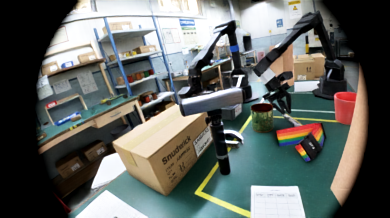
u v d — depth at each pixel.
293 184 0.326
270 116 0.517
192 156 0.455
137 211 0.348
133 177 0.471
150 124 0.495
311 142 0.389
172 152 0.380
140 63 2.576
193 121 0.446
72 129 1.255
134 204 0.370
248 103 0.836
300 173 0.348
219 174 0.411
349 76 2.970
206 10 4.040
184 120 0.460
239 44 4.805
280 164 0.392
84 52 1.839
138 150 0.353
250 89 0.868
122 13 2.161
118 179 0.475
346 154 0.232
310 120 0.545
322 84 0.703
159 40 2.327
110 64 1.997
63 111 1.701
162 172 0.357
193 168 0.456
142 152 0.341
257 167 0.403
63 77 1.665
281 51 0.554
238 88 0.328
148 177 0.376
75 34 1.703
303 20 0.546
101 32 1.985
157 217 0.325
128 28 1.957
